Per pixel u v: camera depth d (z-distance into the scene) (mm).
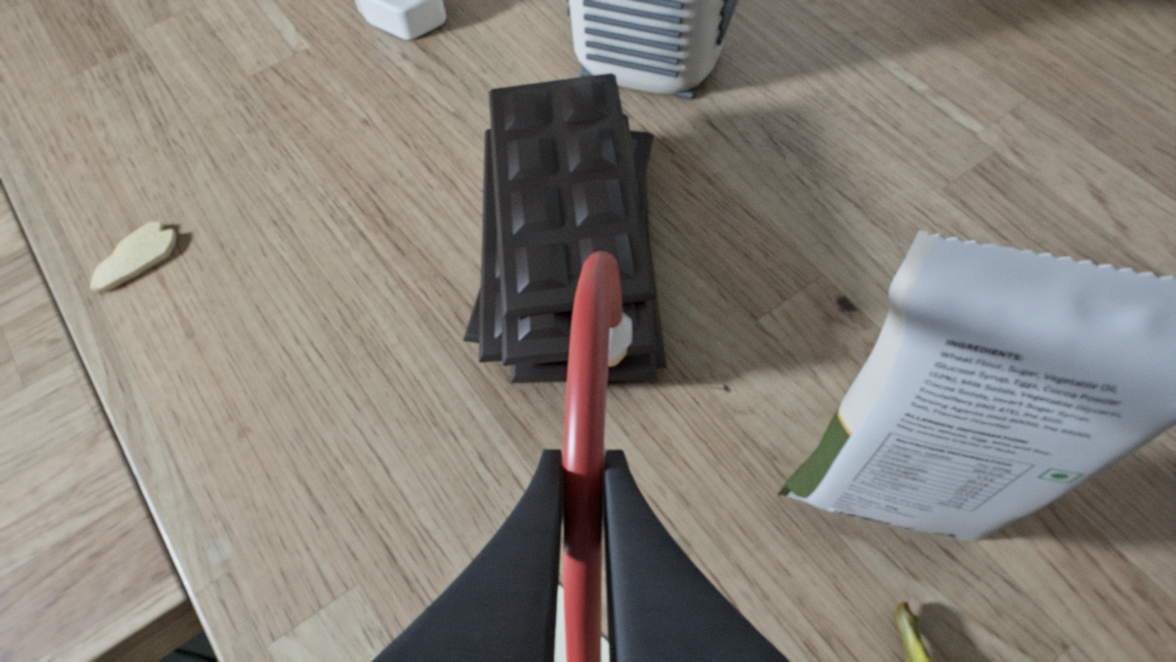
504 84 453
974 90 434
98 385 370
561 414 352
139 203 423
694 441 342
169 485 344
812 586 311
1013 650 296
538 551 109
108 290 395
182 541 332
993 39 452
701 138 426
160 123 451
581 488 137
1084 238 383
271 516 335
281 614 315
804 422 344
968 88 434
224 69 471
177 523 336
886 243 387
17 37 494
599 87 378
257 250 404
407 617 312
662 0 380
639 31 400
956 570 311
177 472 347
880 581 310
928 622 302
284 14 492
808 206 401
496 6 486
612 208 339
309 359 371
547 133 368
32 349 382
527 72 457
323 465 345
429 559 323
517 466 341
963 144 415
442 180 421
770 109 434
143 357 376
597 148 356
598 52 426
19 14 505
